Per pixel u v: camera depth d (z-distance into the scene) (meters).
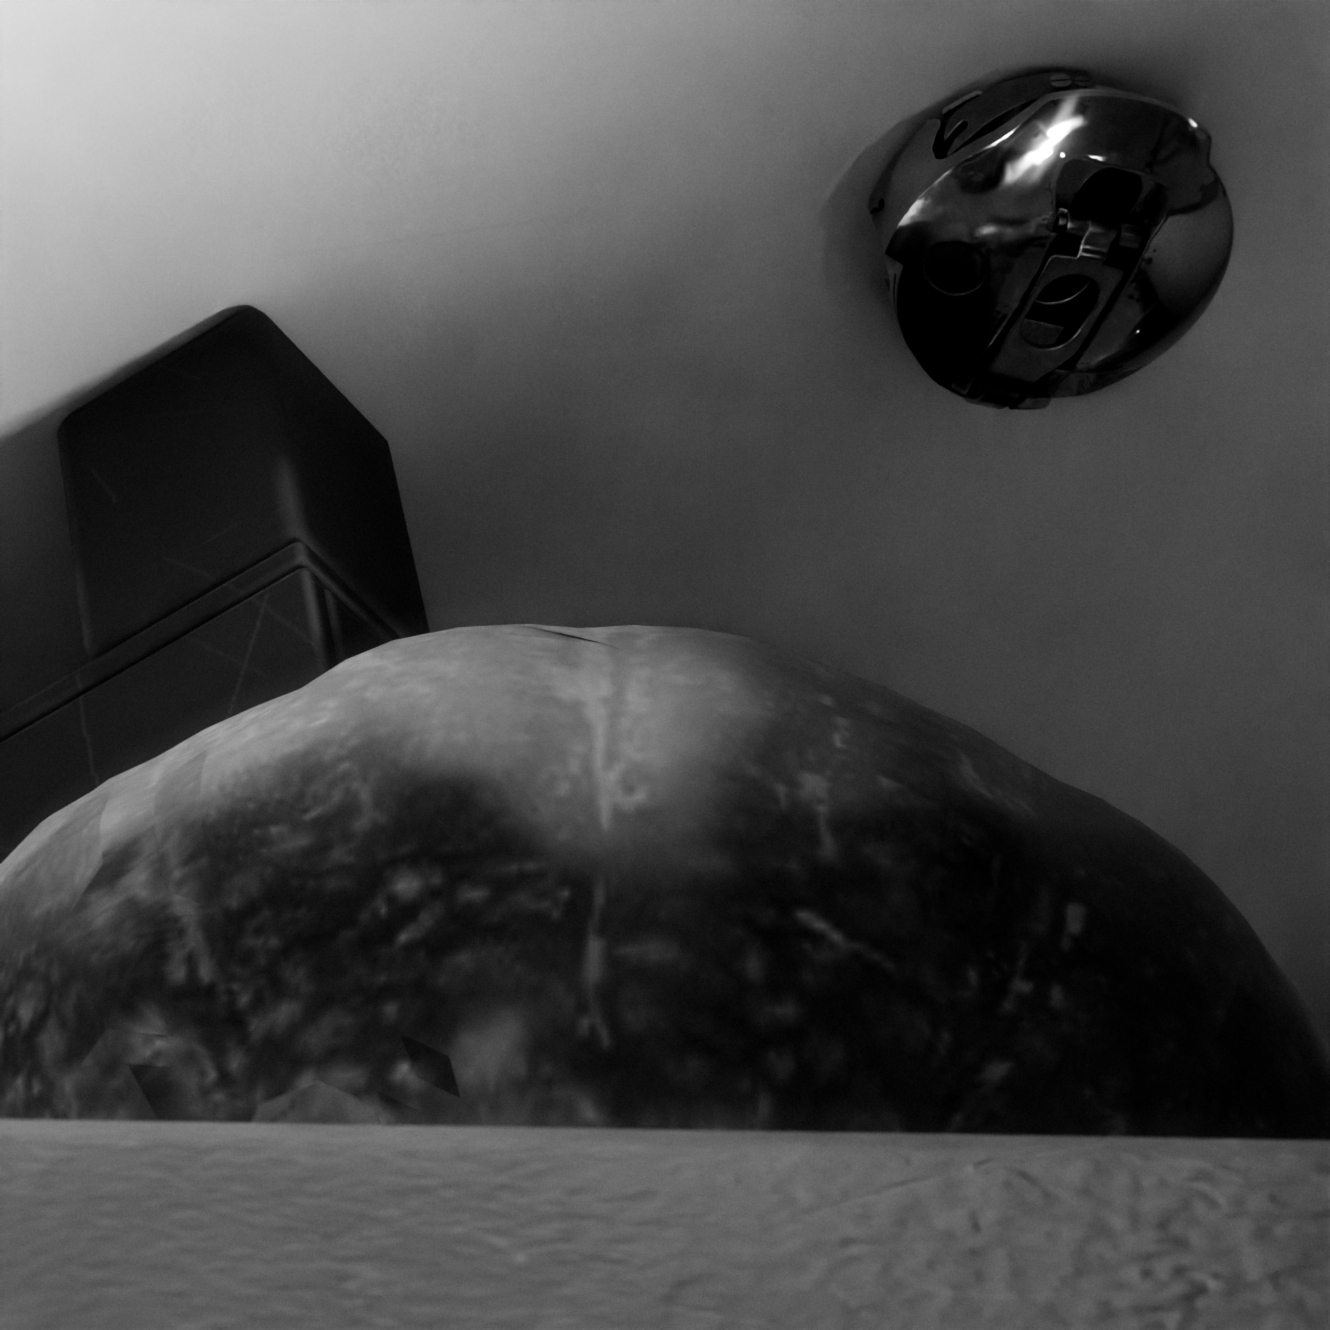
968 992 0.150
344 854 0.152
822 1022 0.147
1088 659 0.384
